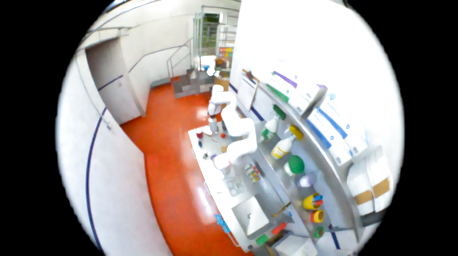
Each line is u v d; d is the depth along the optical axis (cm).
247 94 86.4
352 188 17.0
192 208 143.2
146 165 170.0
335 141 24.3
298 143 57.1
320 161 44.2
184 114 264.5
